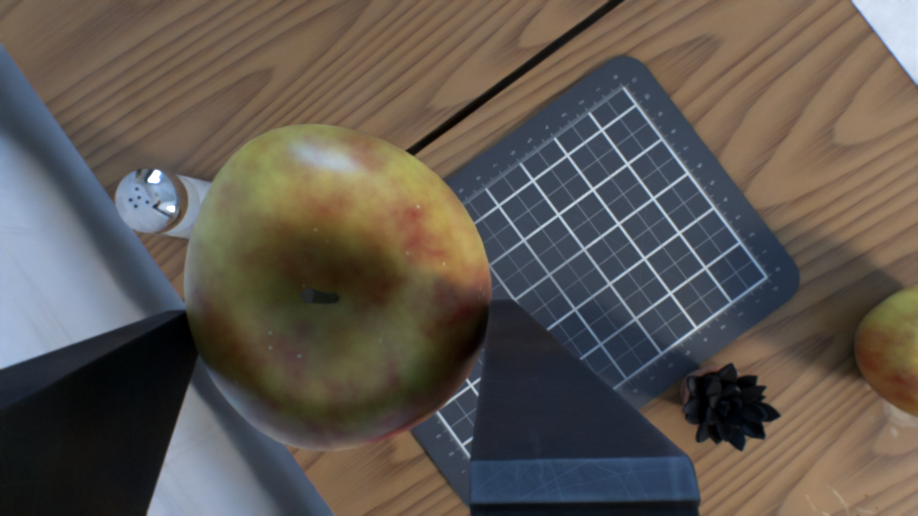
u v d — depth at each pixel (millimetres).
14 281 401
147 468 157
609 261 455
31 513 120
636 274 454
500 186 459
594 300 454
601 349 453
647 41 461
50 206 493
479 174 459
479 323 170
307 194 153
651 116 457
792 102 456
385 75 466
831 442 449
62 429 129
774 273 451
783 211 454
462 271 164
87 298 458
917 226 451
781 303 450
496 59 464
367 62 467
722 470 450
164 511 386
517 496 84
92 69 473
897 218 452
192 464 441
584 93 459
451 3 466
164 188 383
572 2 463
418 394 158
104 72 473
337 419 157
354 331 164
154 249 468
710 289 452
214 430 493
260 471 514
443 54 465
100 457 140
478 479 86
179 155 469
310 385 157
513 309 164
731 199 453
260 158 157
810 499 448
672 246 453
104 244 528
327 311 166
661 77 460
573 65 462
